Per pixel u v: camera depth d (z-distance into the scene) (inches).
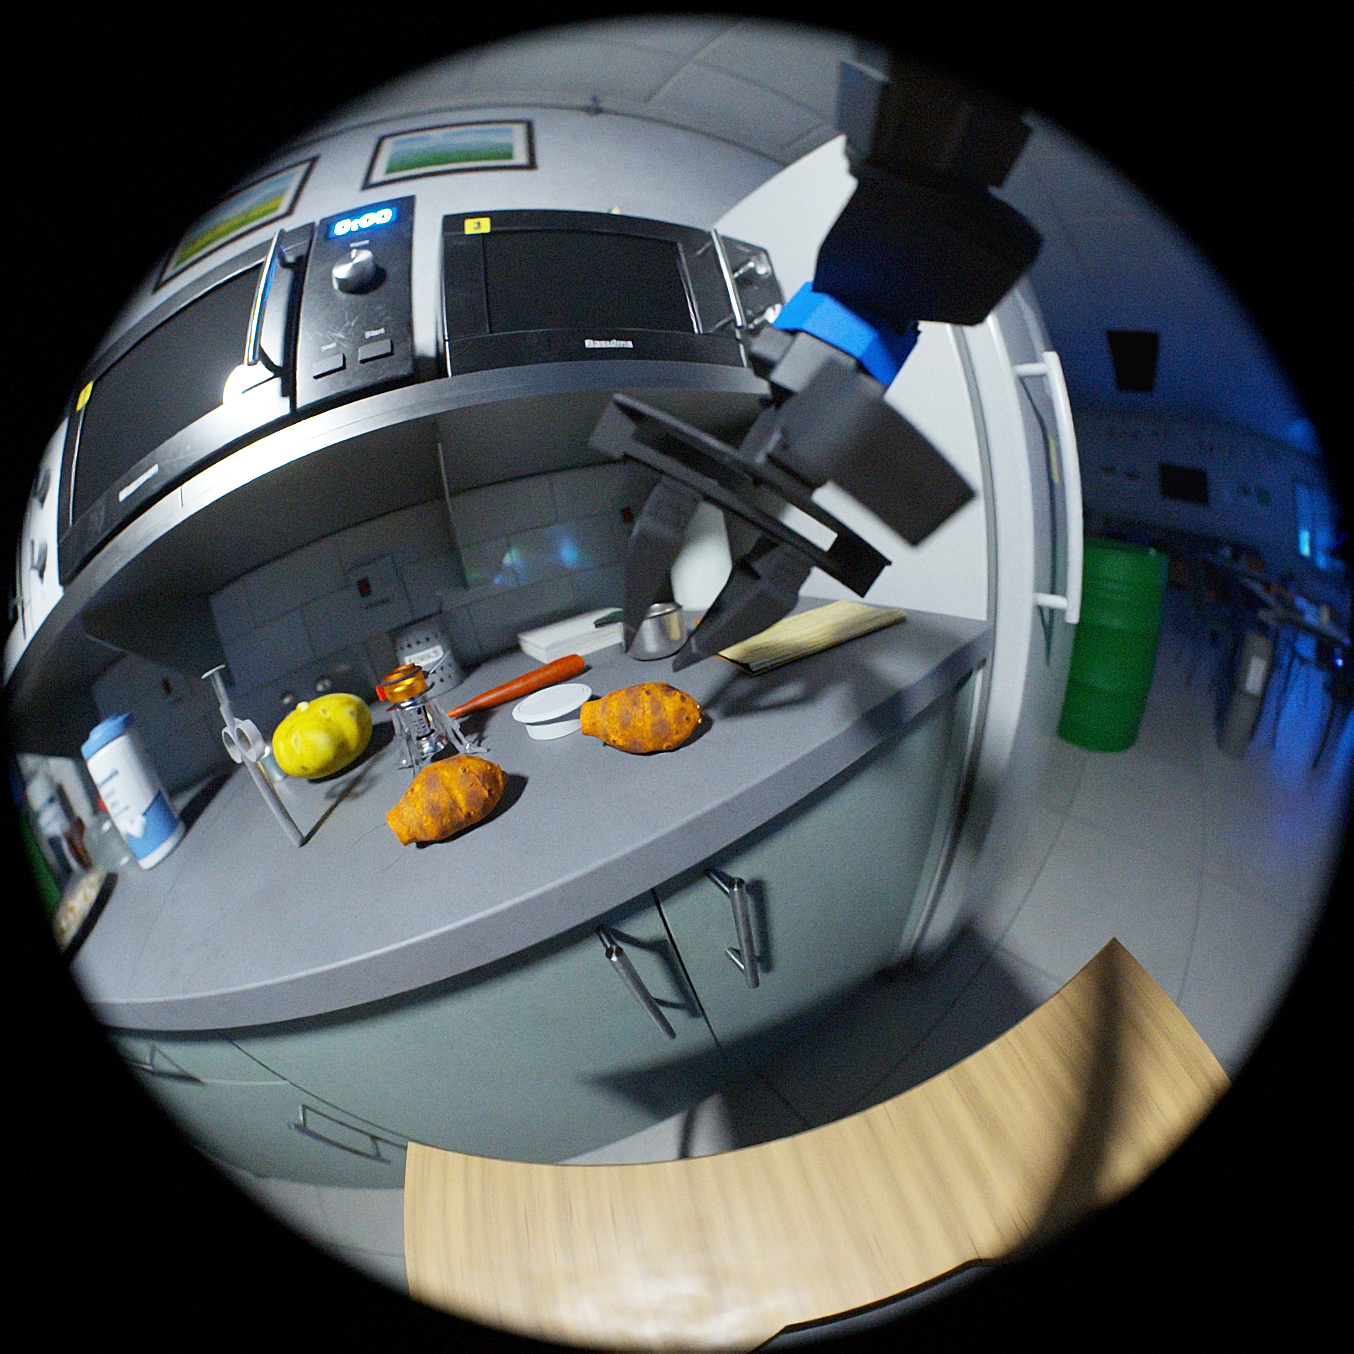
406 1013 7.21
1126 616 37.64
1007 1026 19.90
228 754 17.03
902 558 20.38
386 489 16.22
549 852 7.96
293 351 5.94
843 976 21.97
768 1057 21.22
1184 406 55.76
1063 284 34.09
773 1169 3.57
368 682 22.91
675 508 6.47
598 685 17.19
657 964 11.56
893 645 15.37
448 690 21.02
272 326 4.81
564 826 8.74
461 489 22.84
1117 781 39.39
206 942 3.98
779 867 13.38
